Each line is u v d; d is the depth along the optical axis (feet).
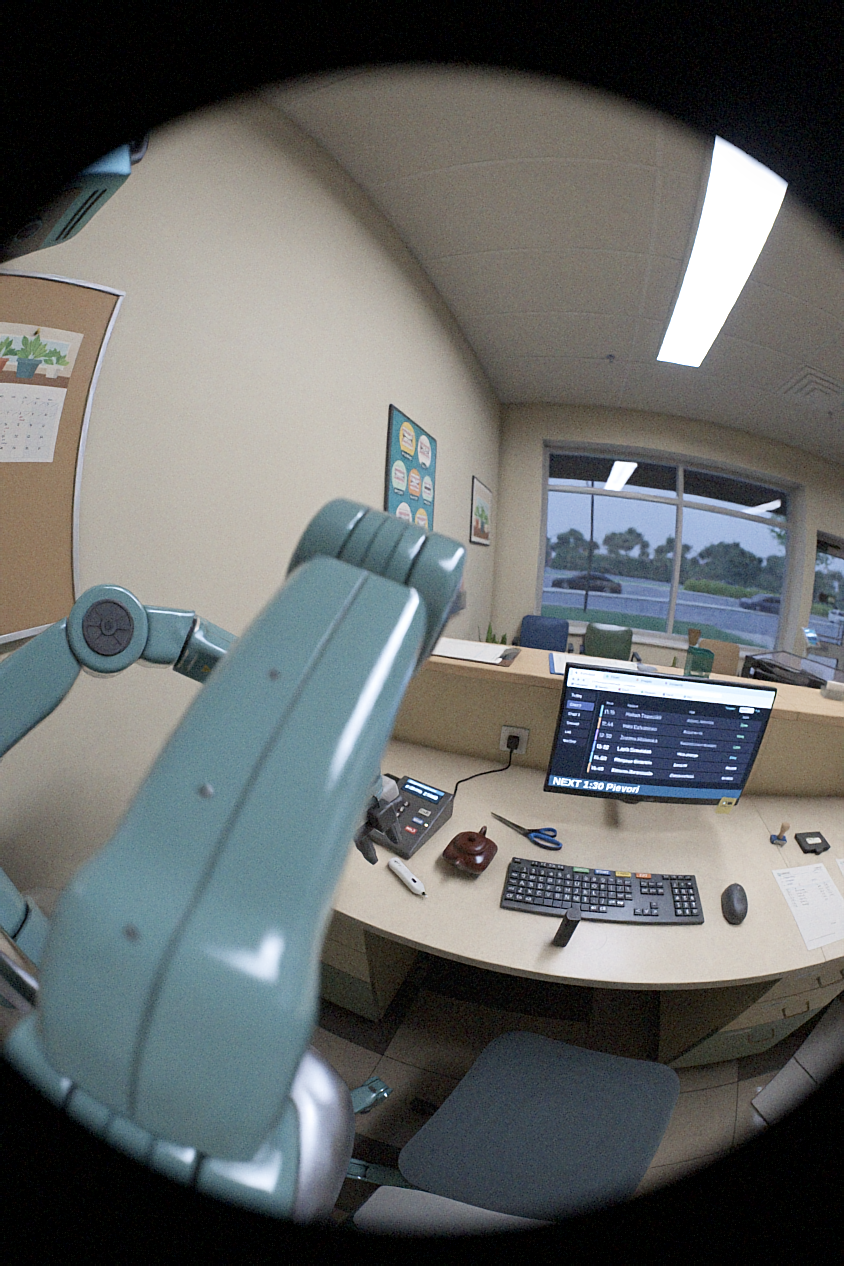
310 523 0.598
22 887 0.909
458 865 2.169
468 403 7.288
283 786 0.337
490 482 10.003
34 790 1.157
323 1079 0.482
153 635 1.080
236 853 0.279
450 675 3.770
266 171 1.071
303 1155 0.212
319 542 0.589
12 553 0.980
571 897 1.949
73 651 0.820
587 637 10.772
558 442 10.365
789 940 1.072
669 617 10.714
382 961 2.306
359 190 2.133
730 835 2.280
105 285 0.815
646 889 1.882
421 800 2.794
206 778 0.313
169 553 1.998
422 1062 2.105
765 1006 0.965
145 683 1.946
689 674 3.109
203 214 1.005
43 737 1.253
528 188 2.006
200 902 0.235
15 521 0.956
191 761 0.317
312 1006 0.213
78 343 0.883
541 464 10.466
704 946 1.350
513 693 3.568
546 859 2.376
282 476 2.844
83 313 0.796
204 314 1.580
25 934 0.403
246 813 0.307
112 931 0.169
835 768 2.268
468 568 8.790
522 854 2.444
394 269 3.458
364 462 3.986
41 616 1.204
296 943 0.246
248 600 2.758
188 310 1.451
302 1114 0.342
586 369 7.246
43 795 1.210
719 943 1.326
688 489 12.732
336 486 3.590
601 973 1.383
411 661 0.520
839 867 1.389
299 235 1.892
